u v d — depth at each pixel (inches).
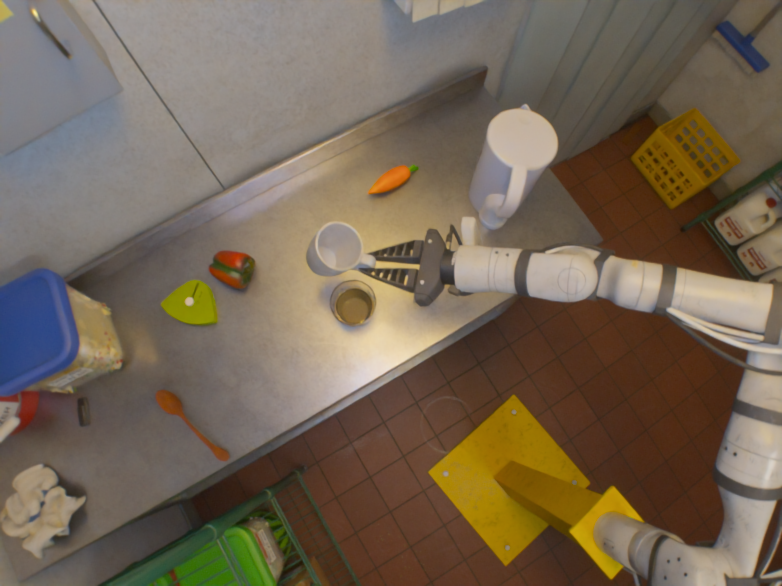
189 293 34.45
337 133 37.78
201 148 30.35
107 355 31.51
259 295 35.40
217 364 33.80
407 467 64.45
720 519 62.86
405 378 68.03
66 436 31.88
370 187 38.27
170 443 32.07
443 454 65.08
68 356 26.15
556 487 44.62
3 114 16.90
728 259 75.00
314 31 26.67
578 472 64.24
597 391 68.11
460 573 60.52
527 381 68.32
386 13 28.42
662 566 24.16
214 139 30.31
